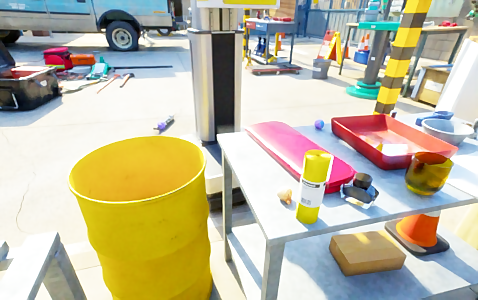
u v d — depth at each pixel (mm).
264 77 4443
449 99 2248
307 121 2708
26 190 1634
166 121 2521
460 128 882
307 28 10358
